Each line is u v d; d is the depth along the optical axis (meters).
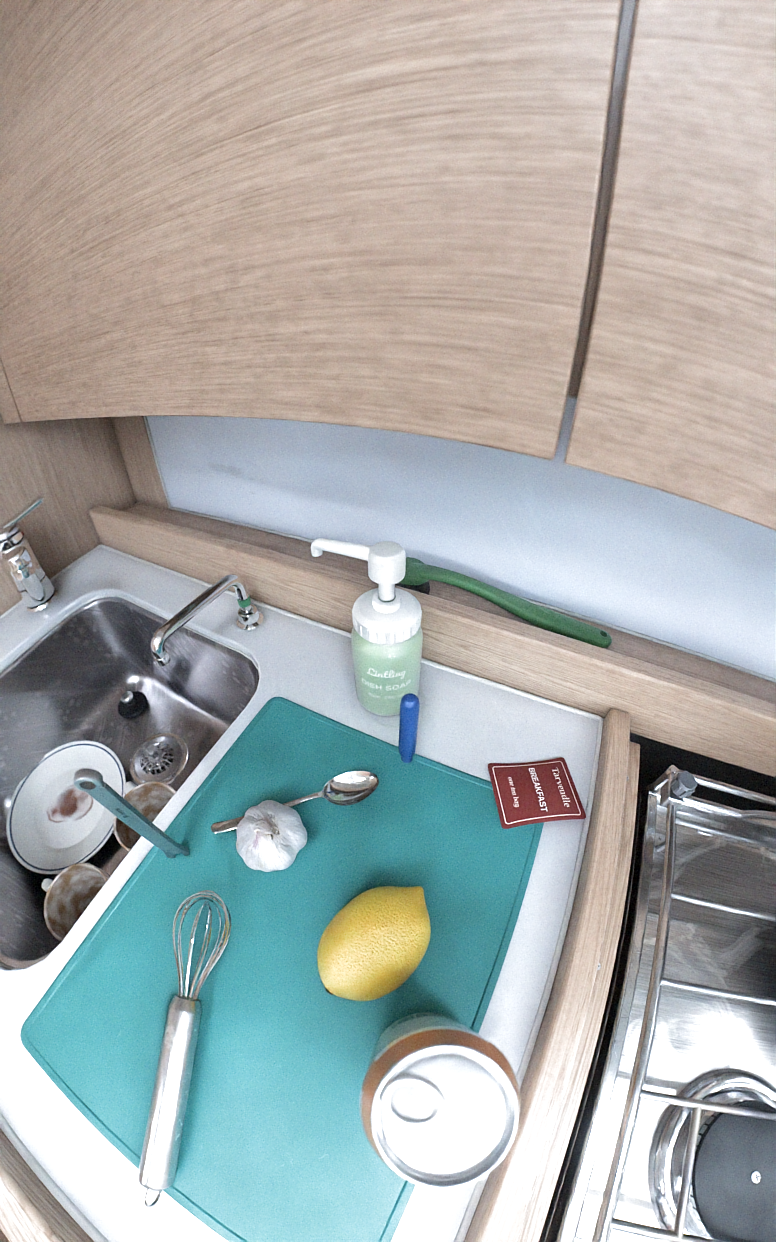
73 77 0.098
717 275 0.098
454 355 0.163
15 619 0.445
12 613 0.454
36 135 0.125
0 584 0.437
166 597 0.485
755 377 0.113
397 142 0.106
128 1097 0.129
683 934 0.247
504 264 0.129
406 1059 0.105
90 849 0.375
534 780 0.310
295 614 0.461
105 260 0.183
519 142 0.094
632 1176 0.121
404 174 0.115
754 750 0.305
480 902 0.244
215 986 0.192
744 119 0.059
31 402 0.316
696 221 0.089
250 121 0.110
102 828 0.399
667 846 0.261
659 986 0.184
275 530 0.539
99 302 0.207
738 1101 0.134
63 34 0.080
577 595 0.410
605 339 0.133
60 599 0.479
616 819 0.269
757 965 0.214
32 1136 0.098
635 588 0.375
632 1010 0.209
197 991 0.175
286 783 0.309
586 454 0.168
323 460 0.436
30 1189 0.074
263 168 0.126
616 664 0.325
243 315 0.185
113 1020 0.162
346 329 0.173
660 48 0.054
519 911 0.238
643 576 0.363
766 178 0.068
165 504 0.600
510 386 0.163
